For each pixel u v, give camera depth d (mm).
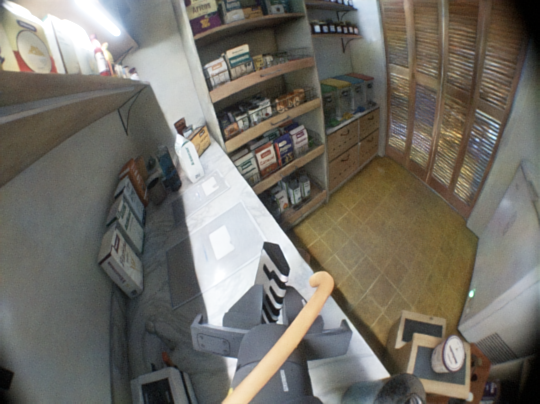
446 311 603
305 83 1245
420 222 1181
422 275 895
